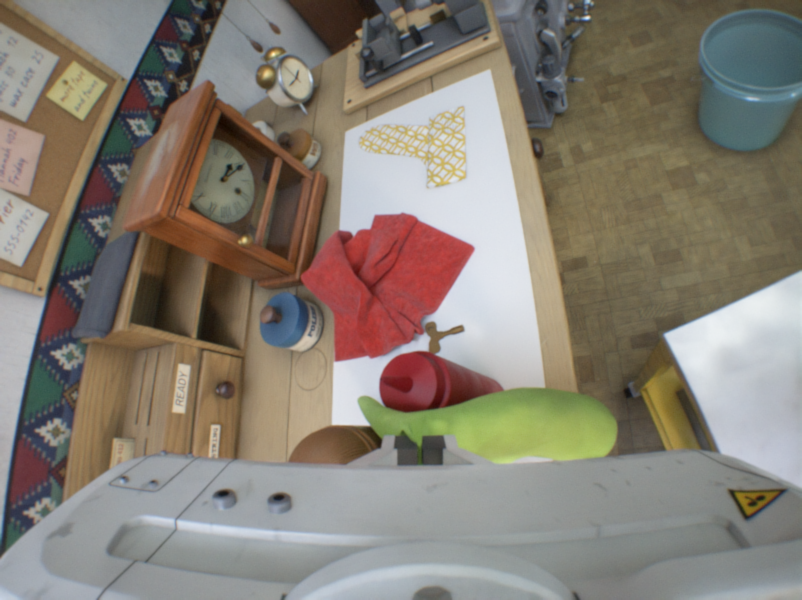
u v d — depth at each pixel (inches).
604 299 41.20
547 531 3.01
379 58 23.82
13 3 17.71
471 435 7.12
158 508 3.32
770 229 33.62
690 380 13.56
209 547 2.94
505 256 17.41
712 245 36.53
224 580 2.45
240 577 2.61
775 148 35.02
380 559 2.14
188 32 31.38
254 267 21.65
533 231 17.10
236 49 36.90
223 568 2.70
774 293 12.68
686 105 41.88
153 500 3.45
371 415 9.29
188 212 16.51
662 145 42.32
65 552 2.47
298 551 2.98
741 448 11.87
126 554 2.71
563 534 2.99
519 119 19.33
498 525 3.16
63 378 19.29
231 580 2.46
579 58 52.12
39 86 19.35
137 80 26.36
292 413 21.07
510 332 16.22
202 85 17.16
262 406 22.44
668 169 41.20
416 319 17.57
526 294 16.36
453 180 20.01
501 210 18.23
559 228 46.44
